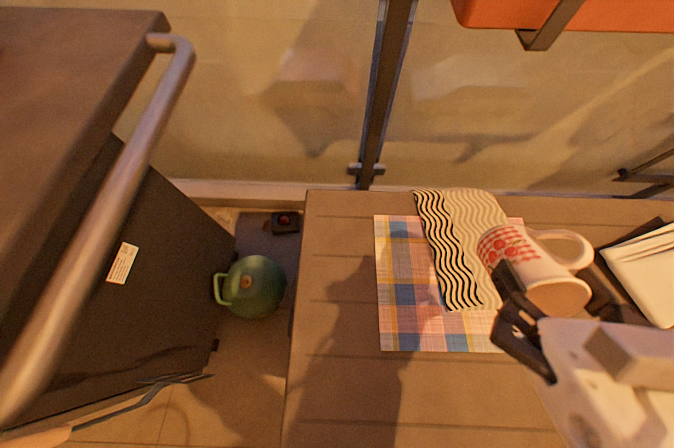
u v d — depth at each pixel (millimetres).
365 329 403
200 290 719
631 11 267
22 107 171
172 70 192
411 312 413
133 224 479
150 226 522
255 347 872
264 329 897
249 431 769
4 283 126
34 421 334
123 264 459
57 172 149
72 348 375
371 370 378
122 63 193
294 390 366
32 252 137
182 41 209
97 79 184
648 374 142
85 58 195
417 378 373
